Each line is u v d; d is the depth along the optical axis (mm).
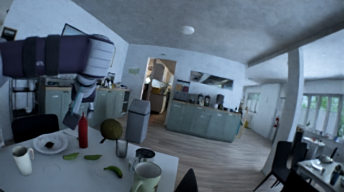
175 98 3298
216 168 1718
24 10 477
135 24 2352
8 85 612
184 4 1432
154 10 1727
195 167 1714
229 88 9645
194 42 2821
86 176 346
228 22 1563
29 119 423
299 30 787
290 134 1151
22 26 580
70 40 85
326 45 499
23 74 56
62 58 84
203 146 2611
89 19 1889
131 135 2182
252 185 1188
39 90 1029
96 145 598
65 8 1206
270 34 1325
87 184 309
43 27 968
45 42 65
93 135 698
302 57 1029
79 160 418
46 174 237
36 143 332
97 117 2381
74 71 103
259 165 1763
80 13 1590
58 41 74
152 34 2823
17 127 314
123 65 3924
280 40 1305
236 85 3333
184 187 463
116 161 518
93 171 391
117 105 3182
